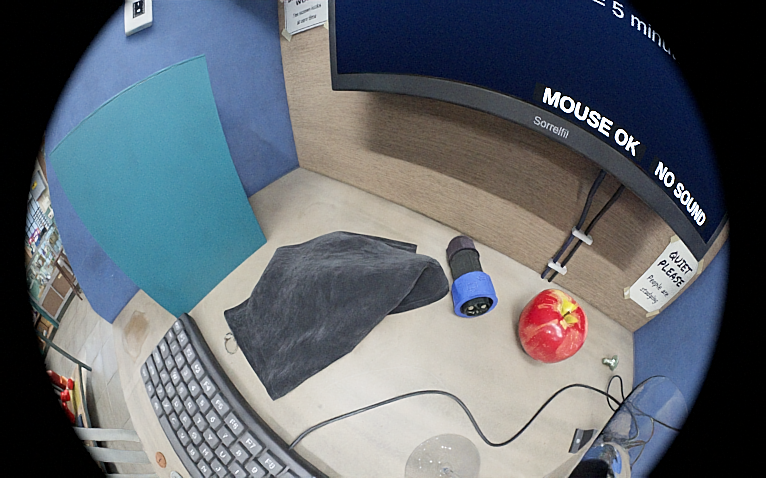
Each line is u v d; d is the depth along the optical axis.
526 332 0.172
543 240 0.234
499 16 0.066
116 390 0.395
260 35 0.210
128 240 0.113
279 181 0.432
